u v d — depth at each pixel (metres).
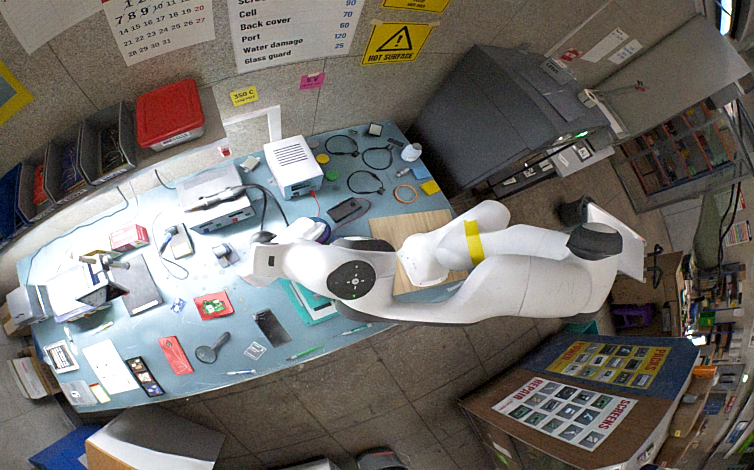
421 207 1.059
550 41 0.738
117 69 0.324
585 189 2.458
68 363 0.552
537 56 0.802
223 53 0.457
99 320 0.672
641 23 0.484
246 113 0.740
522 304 0.331
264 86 0.652
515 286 0.335
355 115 1.038
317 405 1.423
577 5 0.458
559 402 1.020
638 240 1.207
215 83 0.549
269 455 1.218
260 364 0.791
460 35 0.653
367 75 0.778
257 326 0.826
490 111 0.837
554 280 0.315
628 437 0.443
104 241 0.658
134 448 0.594
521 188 1.625
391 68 0.775
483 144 0.957
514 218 2.084
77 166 0.355
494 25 0.610
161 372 0.690
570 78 0.721
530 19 0.576
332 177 0.991
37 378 0.625
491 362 1.734
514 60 0.724
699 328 3.080
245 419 1.286
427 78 0.904
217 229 0.877
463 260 0.608
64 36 0.145
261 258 0.444
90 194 0.419
